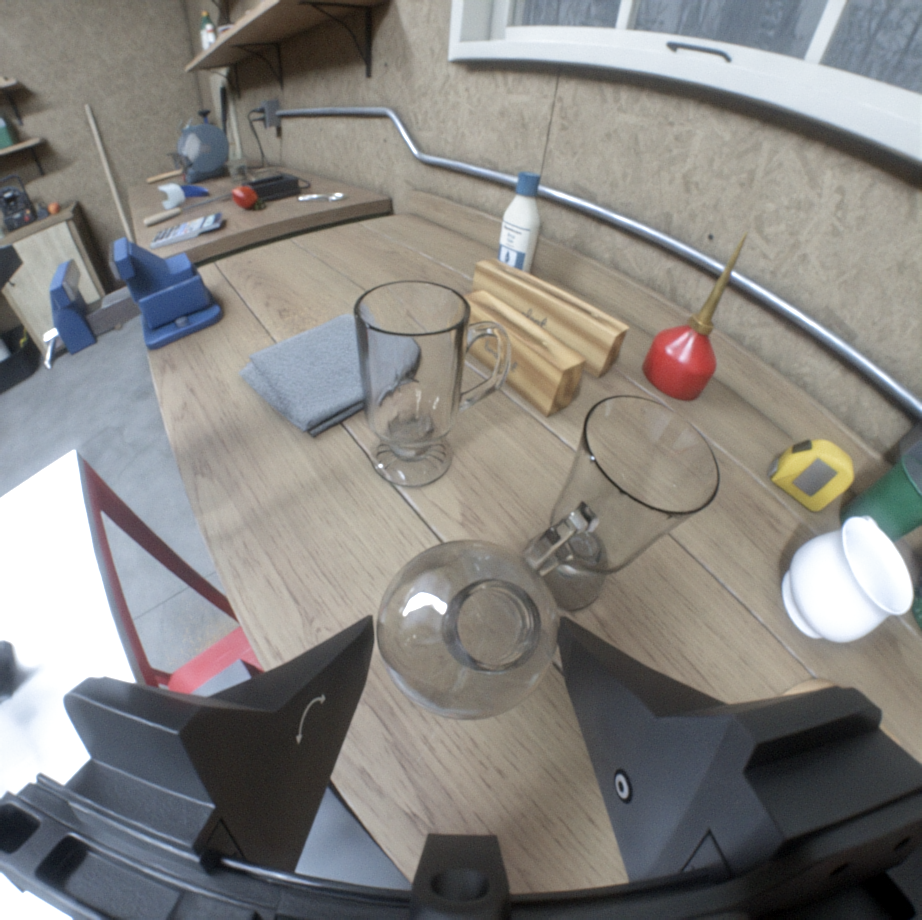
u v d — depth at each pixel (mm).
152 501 1280
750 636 249
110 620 244
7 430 1441
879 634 239
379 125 753
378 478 329
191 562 1150
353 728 206
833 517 330
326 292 535
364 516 305
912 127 155
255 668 770
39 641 219
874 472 325
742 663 235
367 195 885
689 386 411
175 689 721
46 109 1151
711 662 237
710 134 321
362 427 365
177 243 672
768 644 243
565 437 374
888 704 196
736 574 285
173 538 1196
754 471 366
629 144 407
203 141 1004
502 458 352
